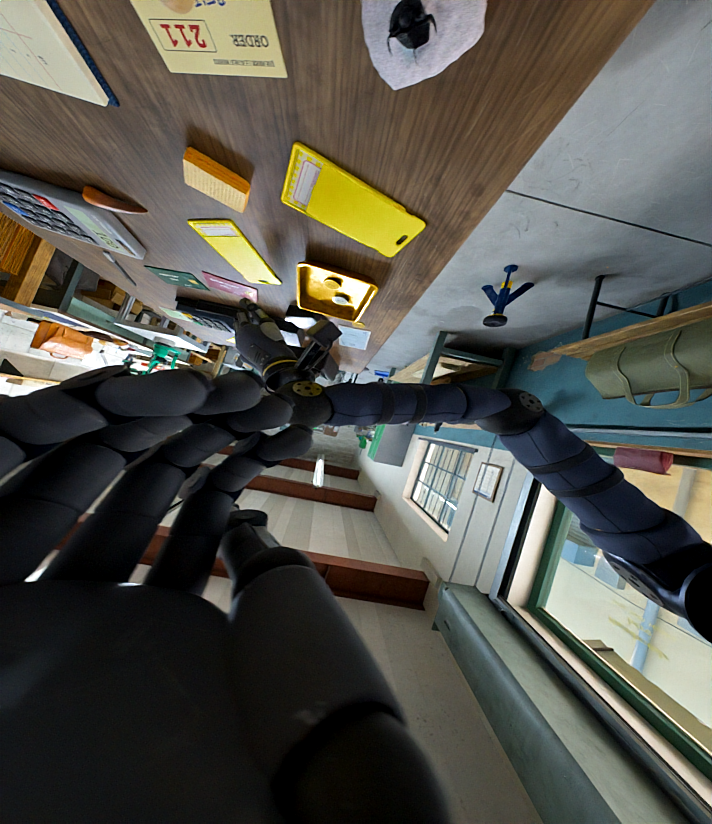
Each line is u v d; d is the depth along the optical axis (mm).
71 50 154
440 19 112
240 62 147
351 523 3782
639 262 1088
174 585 64
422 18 108
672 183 783
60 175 266
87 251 425
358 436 8340
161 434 71
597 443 1326
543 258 1172
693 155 708
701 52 541
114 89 175
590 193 859
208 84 162
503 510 1760
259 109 170
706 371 827
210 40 140
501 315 1303
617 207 885
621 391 1107
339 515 4006
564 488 354
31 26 144
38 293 1524
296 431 87
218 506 85
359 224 247
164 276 457
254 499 3945
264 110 170
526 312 1630
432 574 2199
